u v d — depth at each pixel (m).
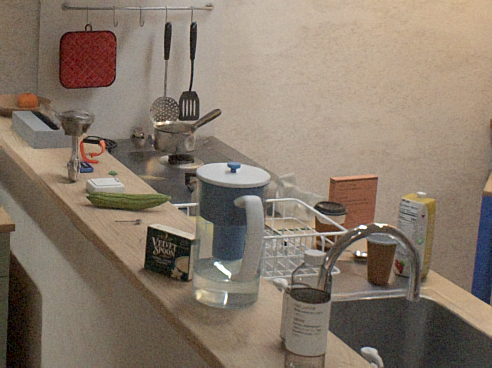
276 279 2.486
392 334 2.824
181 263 2.425
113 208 2.874
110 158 3.308
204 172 2.291
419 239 2.896
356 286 2.861
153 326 2.651
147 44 4.075
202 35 4.126
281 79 4.257
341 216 3.044
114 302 2.894
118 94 4.083
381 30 4.332
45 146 3.382
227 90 4.206
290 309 2.007
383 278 2.881
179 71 4.130
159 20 4.069
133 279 2.465
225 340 2.152
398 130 4.440
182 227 2.757
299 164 4.350
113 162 3.270
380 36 4.335
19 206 3.715
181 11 4.086
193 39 4.036
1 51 3.942
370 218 3.190
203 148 4.053
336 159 4.390
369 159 4.430
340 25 4.280
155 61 4.097
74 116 3.011
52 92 4.014
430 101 4.453
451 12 4.399
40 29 3.956
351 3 4.274
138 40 4.063
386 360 2.830
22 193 3.678
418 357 2.830
